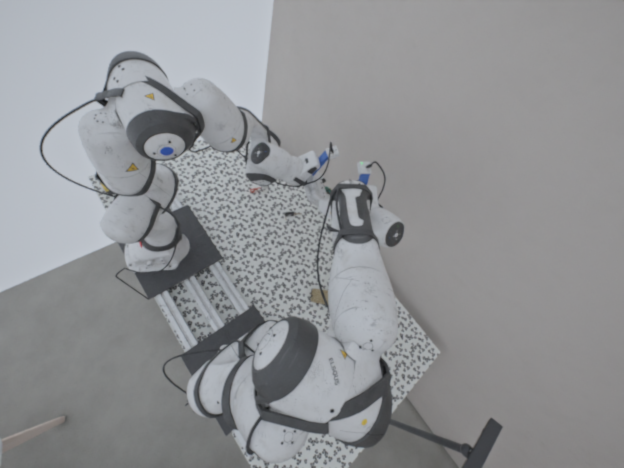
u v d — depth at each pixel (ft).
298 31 3.304
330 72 3.210
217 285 3.418
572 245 2.072
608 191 1.764
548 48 1.677
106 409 4.397
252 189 4.124
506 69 1.896
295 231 4.064
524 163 2.079
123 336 4.922
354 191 1.941
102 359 4.687
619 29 1.420
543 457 3.351
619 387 2.259
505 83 1.939
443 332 3.788
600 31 1.477
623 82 1.497
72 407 4.297
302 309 3.554
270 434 1.108
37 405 4.196
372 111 2.995
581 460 2.909
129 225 2.146
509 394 3.326
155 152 1.508
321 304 3.651
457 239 2.894
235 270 3.564
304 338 1.037
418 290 3.798
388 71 2.620
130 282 5.363
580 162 1.811
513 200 2.267
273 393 0.988
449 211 2.813
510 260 2.530
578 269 2.113
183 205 3.795
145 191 2.012
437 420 5.121
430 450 5.346
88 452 4.107
